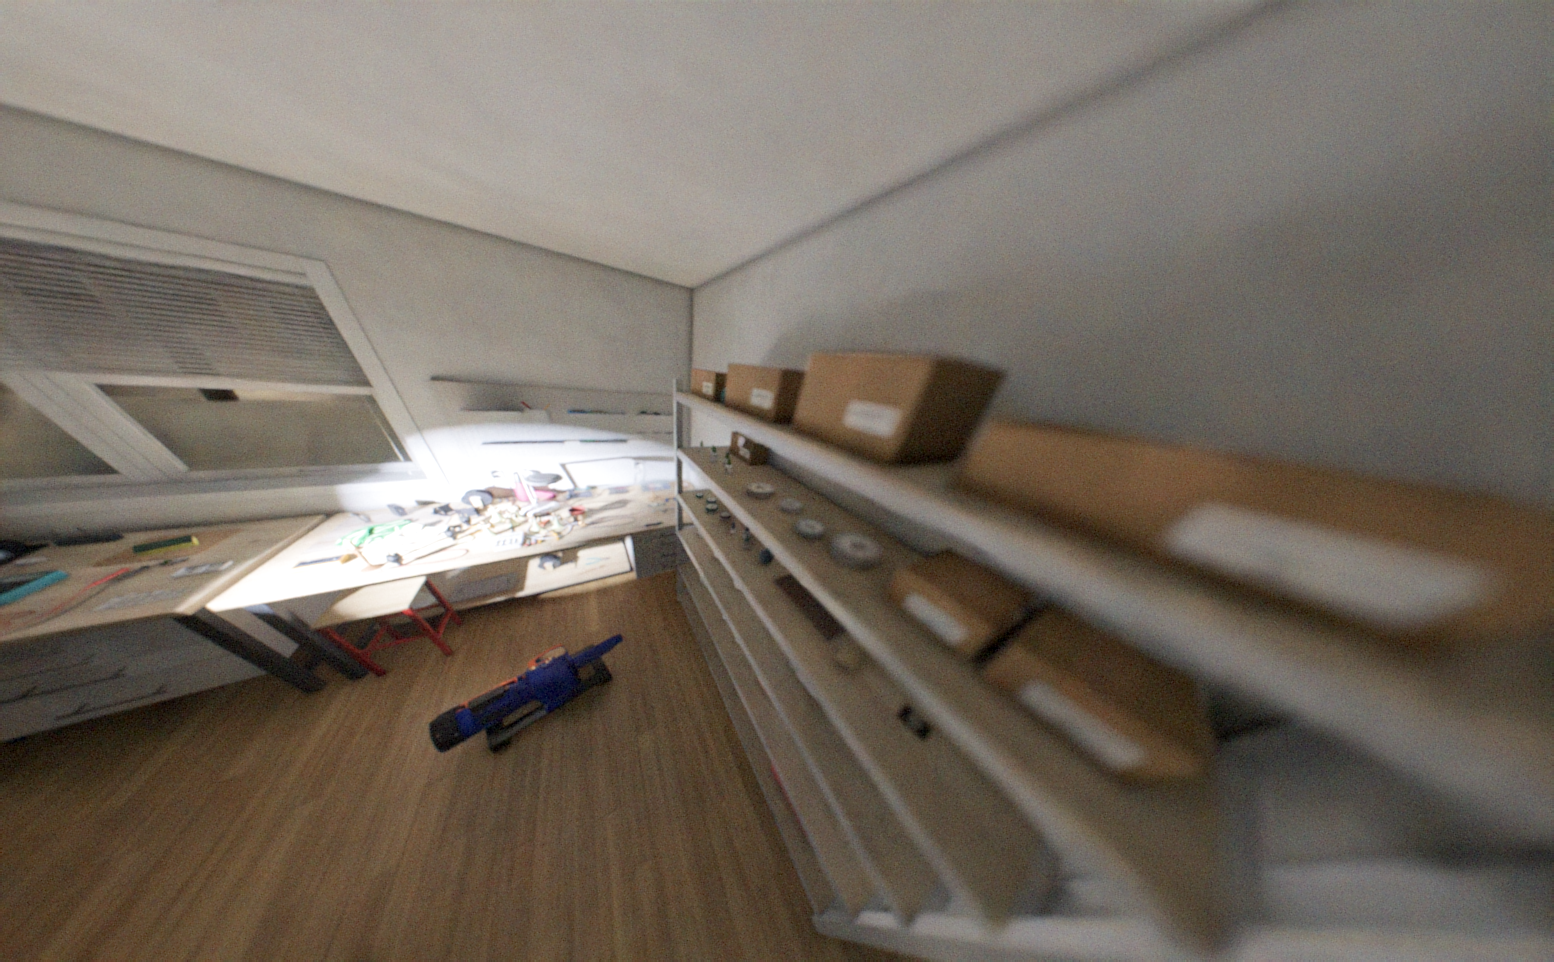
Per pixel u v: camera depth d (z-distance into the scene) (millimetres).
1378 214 258
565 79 453
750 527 760
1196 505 210
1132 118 355
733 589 1195
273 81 529
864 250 689
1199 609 190
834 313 798
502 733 1131
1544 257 217
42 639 782
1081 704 315
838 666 658
